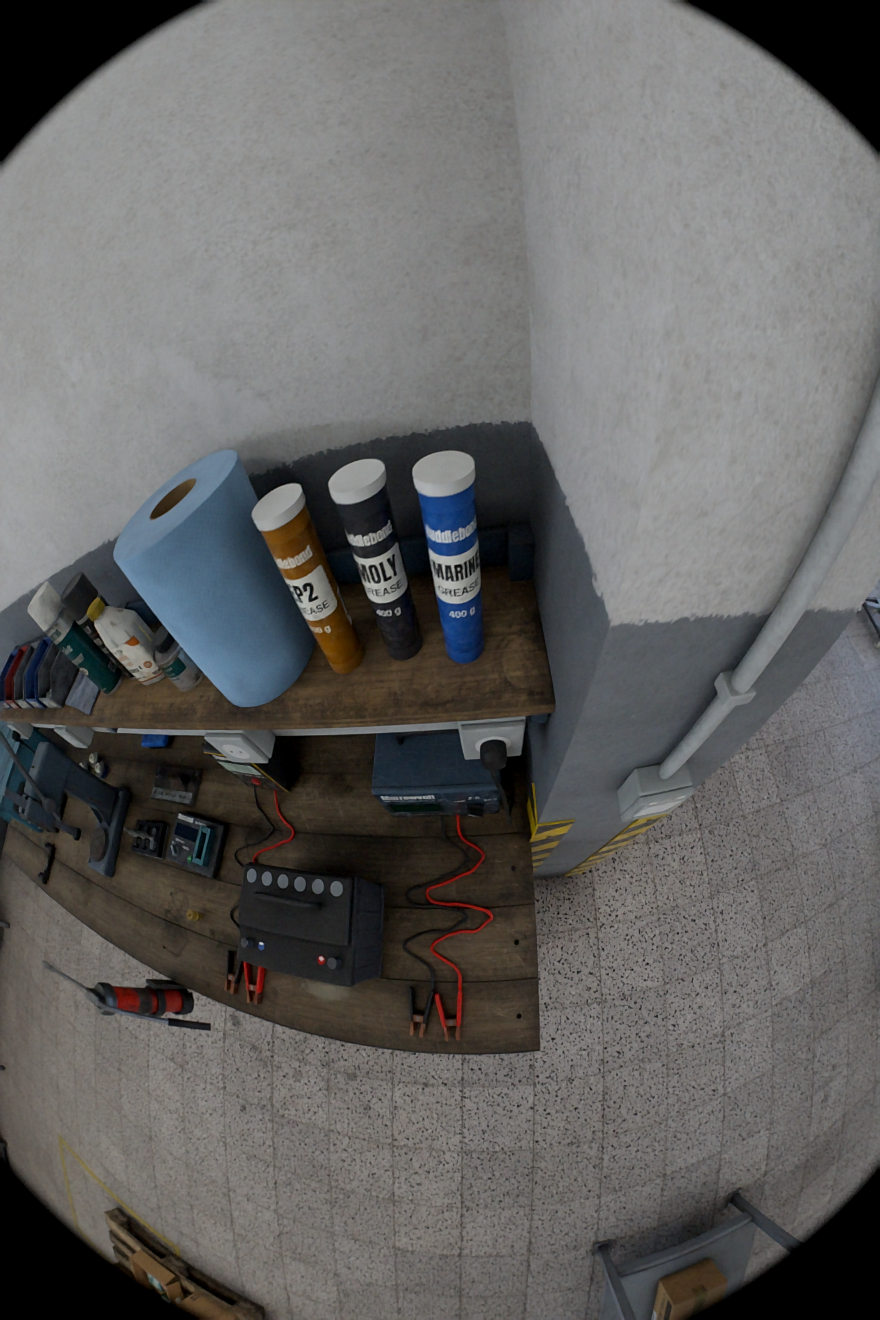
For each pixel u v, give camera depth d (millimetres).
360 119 137
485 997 559
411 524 516
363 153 167
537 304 264
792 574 175
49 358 215
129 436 352
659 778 401
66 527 435
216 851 746
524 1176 685
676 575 187
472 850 725
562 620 359
